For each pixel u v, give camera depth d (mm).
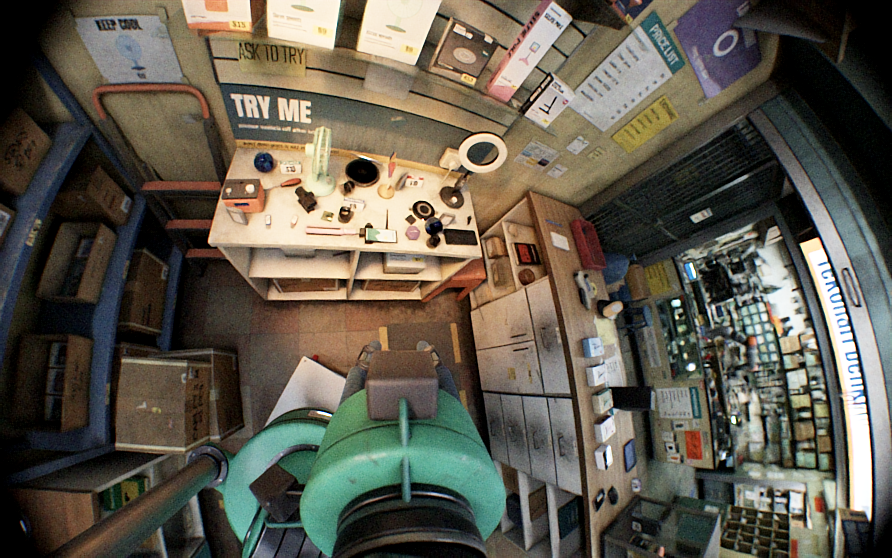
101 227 508
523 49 424
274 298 1263
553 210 1327
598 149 987
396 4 305
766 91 486
